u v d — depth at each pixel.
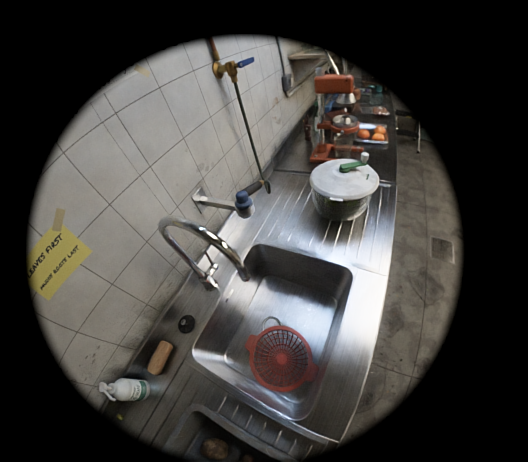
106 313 0.485
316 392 0.499
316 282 0.851
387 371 1.091
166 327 0.683
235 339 0.875
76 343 0.421
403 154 2.231
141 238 0.528
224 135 0.701
